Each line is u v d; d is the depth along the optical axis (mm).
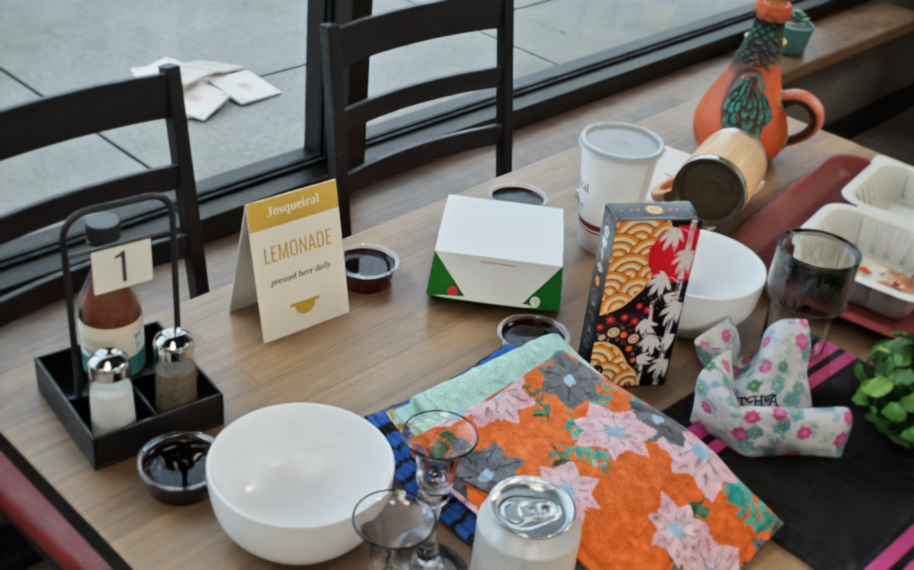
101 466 929
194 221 1542
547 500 722
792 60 2744
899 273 1307
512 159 2148
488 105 2245
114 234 925
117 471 930
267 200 1056
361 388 1051
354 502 905
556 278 1149
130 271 924
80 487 911
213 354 1074
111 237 923
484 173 2088
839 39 2907
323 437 926
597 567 838
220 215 1800
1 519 1724
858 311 1238
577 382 988
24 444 947
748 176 1282
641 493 891
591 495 876
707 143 1322
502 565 701
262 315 1085
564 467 896
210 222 1791
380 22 1703
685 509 898
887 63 3471
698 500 908
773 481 991
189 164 1509
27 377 1021
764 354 1079
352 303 1168
